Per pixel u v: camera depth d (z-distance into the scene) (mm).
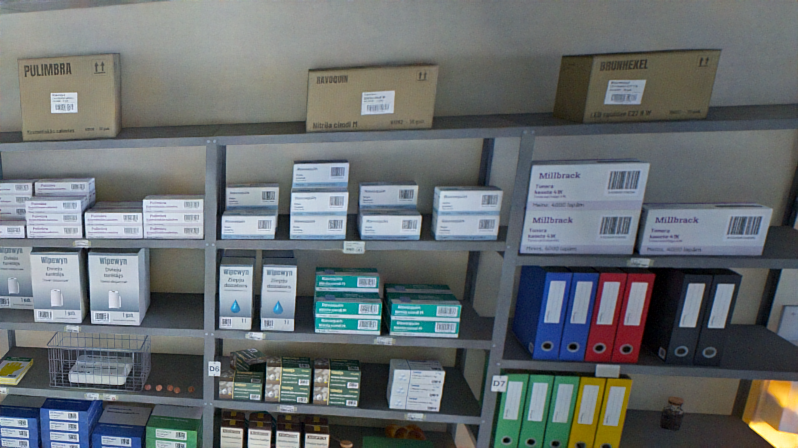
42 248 3179
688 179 2821
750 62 2657
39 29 3280
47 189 3163
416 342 2804
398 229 2714
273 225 2828
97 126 2921
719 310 2523
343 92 2622
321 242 2777
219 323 3012
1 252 3344
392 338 2822
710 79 2353
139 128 3231
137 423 3400
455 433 3368
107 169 3403
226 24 3072
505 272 2639
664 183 2845
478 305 3168
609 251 2573
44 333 3763
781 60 2632
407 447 3088
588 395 2724
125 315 3109
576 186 2533
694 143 2779
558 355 2712
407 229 2705
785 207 2768
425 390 2878
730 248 2475
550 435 2806
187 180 3323
